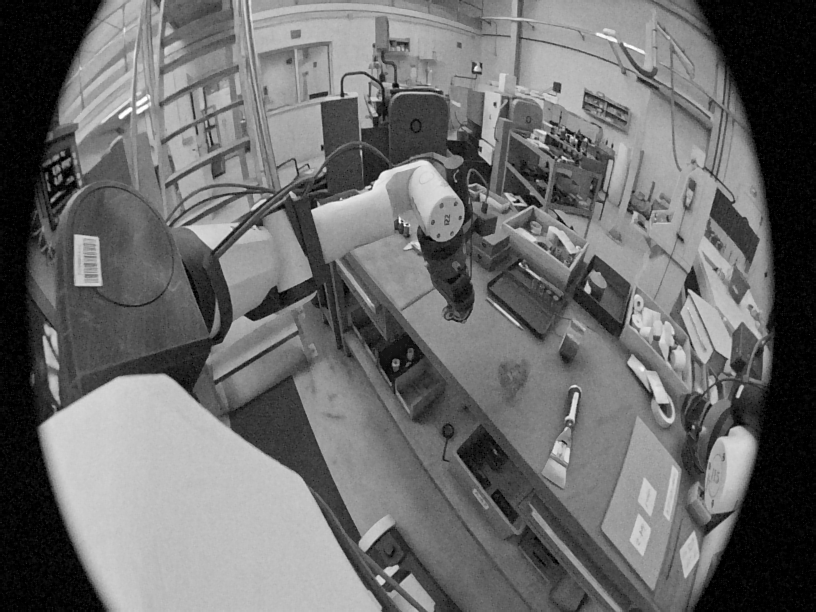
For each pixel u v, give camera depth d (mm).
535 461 451
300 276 335
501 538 831
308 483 1177
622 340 622
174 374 94
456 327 708
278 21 3324
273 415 1422
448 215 367
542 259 842
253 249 250
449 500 978
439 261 449
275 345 1519
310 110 4683
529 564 744
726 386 431
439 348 661
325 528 60
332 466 1261
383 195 372
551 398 545
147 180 1048
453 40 5815
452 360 636
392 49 4878
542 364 614
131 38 2464
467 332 695
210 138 6166
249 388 1545
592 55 3787
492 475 1030
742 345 86
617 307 747
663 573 181
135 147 676
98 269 55
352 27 4261
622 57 3136
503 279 842
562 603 553
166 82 2429
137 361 66
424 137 1585
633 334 579
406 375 1291
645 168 3732
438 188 362
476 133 3999
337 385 1604
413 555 840
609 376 563
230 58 1662
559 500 388
